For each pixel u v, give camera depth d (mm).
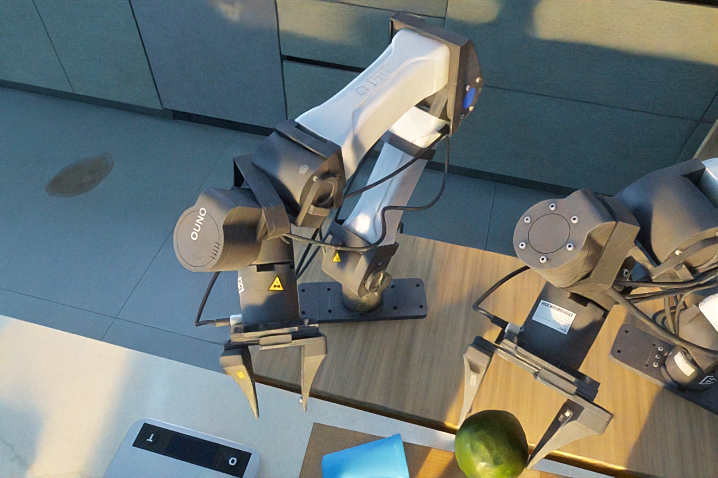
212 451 697
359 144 551
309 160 509
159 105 2477
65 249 2101
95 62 2385
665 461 716
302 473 698
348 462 655
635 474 714
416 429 742
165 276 2029
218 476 679
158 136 2533
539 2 1719
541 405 762
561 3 1704
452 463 710
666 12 1645
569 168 2153
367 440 727
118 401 759
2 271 2030
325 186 518
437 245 942
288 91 2230
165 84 2375
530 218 429
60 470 699
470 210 2271
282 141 525
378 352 809
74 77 2485
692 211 421
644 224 442
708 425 748
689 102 1831
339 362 798
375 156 2448
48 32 2329
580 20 1727
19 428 733
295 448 722
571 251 399
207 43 2159
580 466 742
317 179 510
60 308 1933
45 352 804
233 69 2220
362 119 540
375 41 1964
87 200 2267
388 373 788
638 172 2085
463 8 1795
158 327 1891
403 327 837
